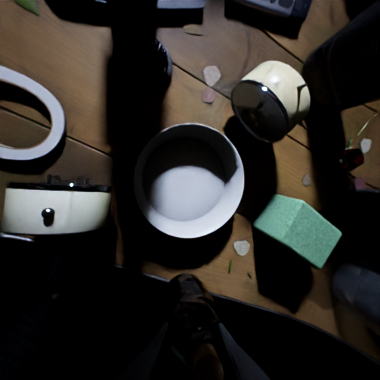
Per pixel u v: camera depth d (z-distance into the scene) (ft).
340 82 1.082
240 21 1.134
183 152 1.115
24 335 3.769
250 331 5.027
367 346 1.607
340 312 1.553
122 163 1.053
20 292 3.663
